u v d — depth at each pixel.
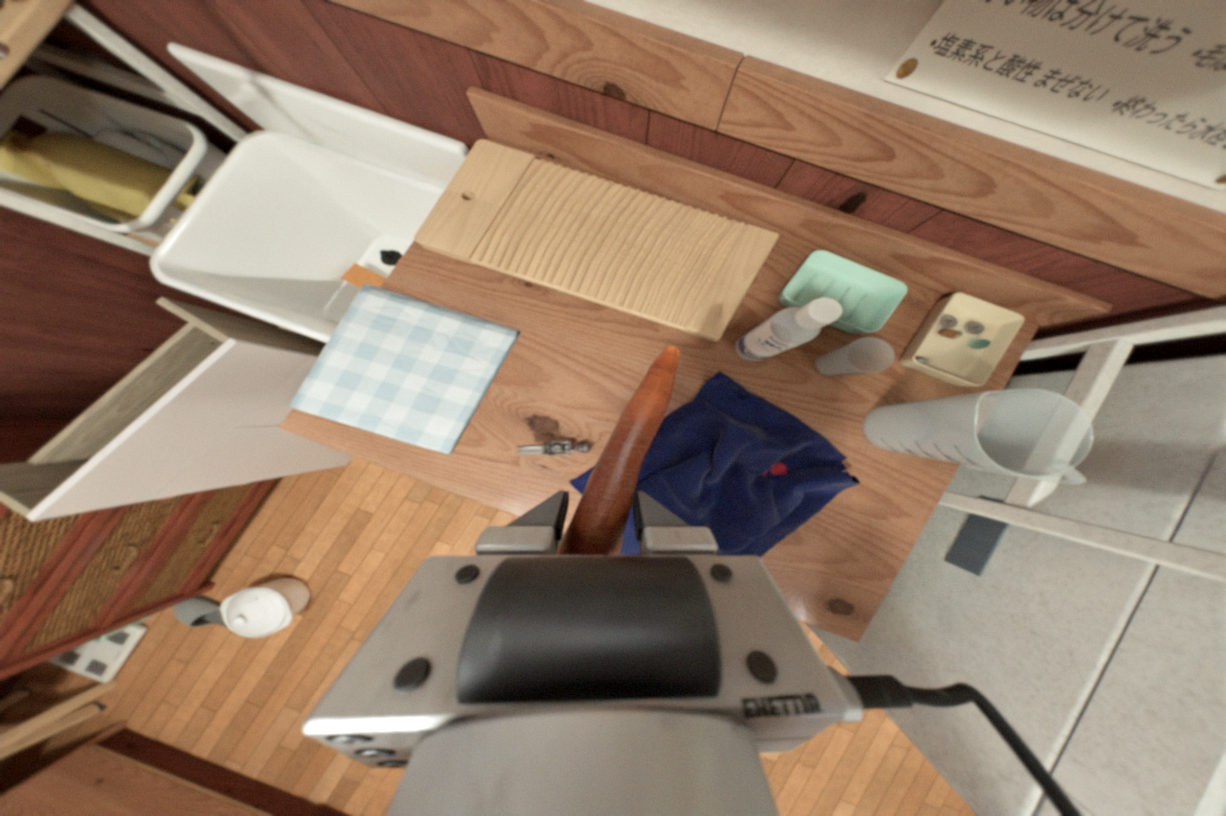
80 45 0.493
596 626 0.059
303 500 1.166
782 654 0.064
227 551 1.153
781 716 0.055
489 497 0.334
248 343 0.590
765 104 0.232
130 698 1.119
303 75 0.383
